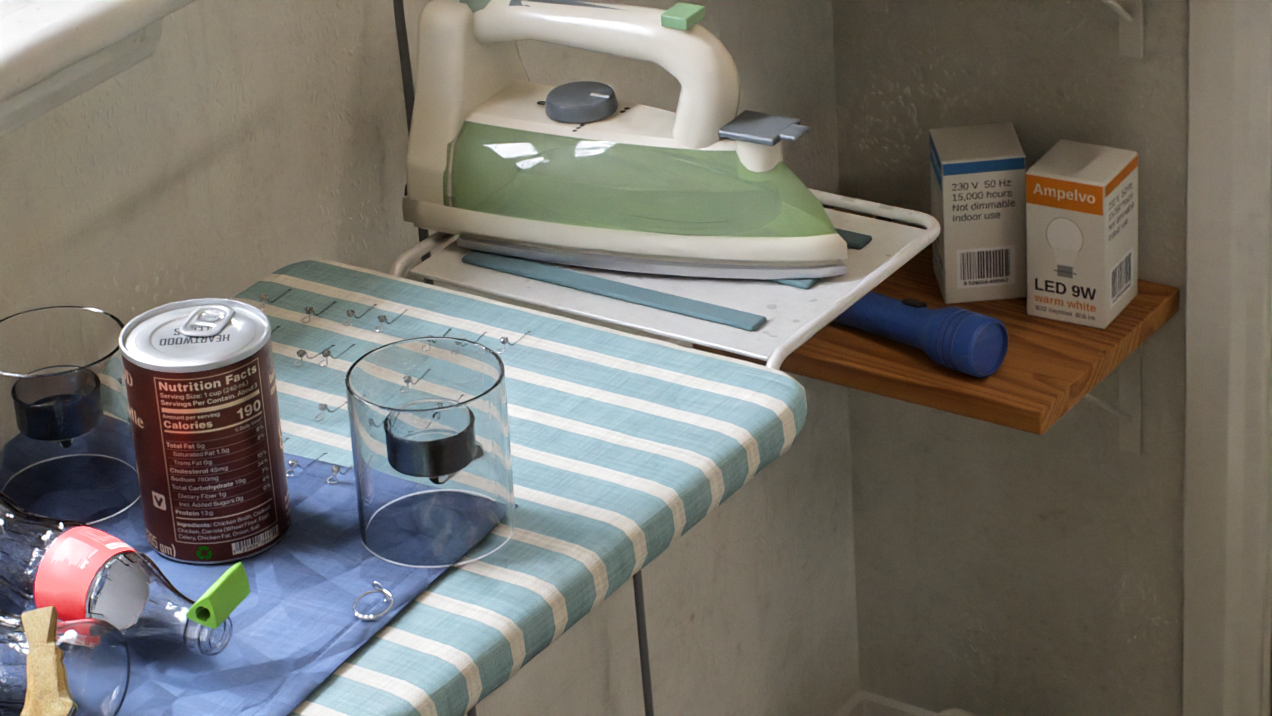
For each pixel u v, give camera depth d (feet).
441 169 6.834
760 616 9.041
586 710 8.406
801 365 8.265
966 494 9.093
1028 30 8.365
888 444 9.175
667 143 6.655
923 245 6.744
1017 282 8.403
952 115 8.601
